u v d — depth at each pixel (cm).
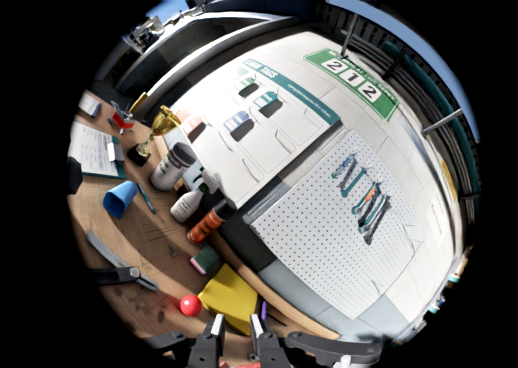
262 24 57.8
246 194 45.1
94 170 12.1
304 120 48.7
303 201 43.7
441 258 31.6
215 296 23.2
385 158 45.9
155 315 8.5
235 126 47.7
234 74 56.0
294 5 50.1
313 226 42.1
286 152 46.8
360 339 28.5
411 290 31.9
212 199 46.9
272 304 36.1
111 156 19.3
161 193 35.9
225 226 45.0
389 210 40.9
